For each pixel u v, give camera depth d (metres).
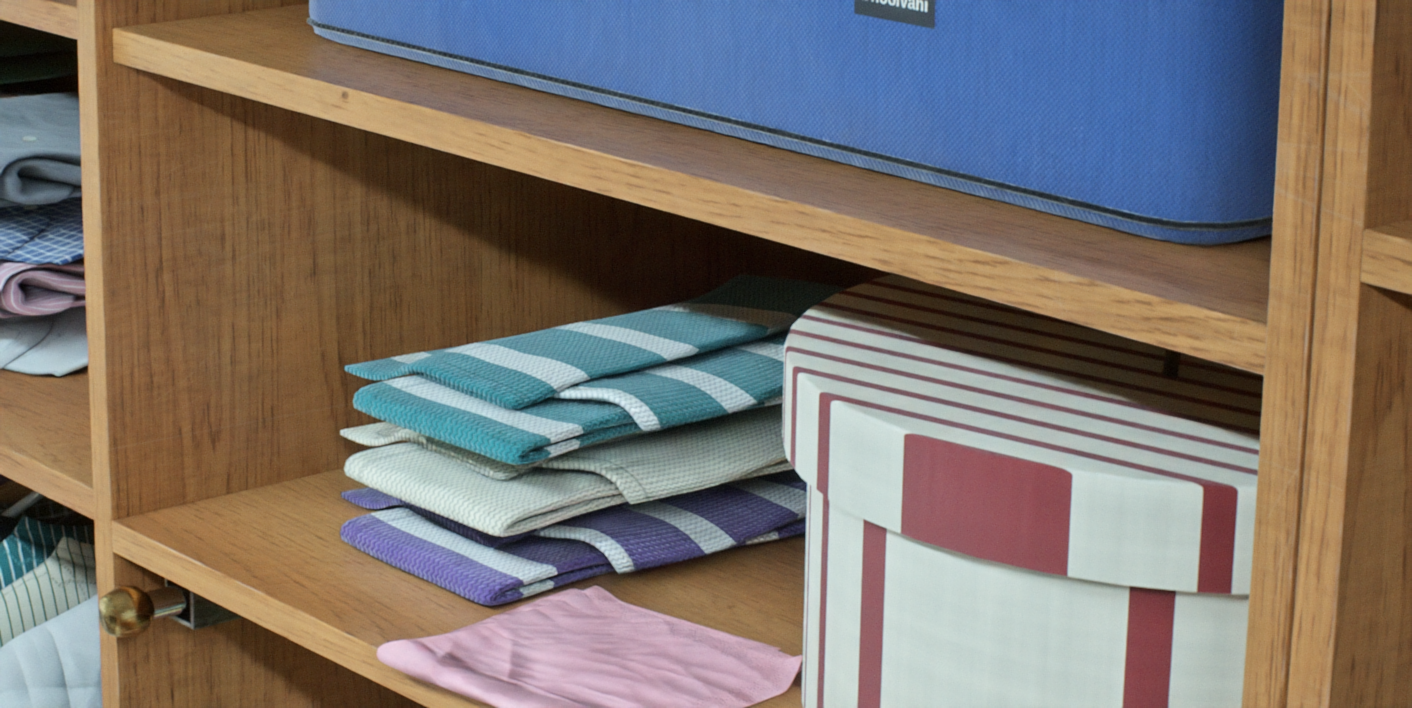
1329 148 1.048
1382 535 1.085
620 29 1.426
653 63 1.412
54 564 2.229
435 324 1.837
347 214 1.782
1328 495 1.071
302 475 1.798
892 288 1.527
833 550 1.389
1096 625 1.276
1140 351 1.420
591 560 1.622
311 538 1.695
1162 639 1.266
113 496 1.720
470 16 1.508
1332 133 1.046
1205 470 1.252
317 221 1.770
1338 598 1.076
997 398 1.349
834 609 1.393
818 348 1.424
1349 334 1.054
